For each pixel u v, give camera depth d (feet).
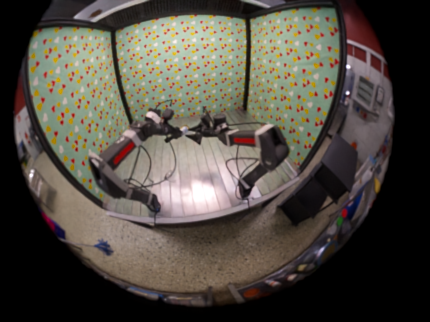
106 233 1.529
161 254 1.563
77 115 1.262
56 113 0.706
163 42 2.827
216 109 4.265
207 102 4.061
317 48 1.106
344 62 0.607
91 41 1.384
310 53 1.309
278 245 1.454
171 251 1.744
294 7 1.074
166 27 2.610
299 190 2.055
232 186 1.906
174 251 1.760
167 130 1.744
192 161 2.495
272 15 1.813
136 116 3.760
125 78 3.054
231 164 2.366
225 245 1.984
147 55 2.905
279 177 1.881
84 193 0.863
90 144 1.554
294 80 1.931
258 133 1.094
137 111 3.682
